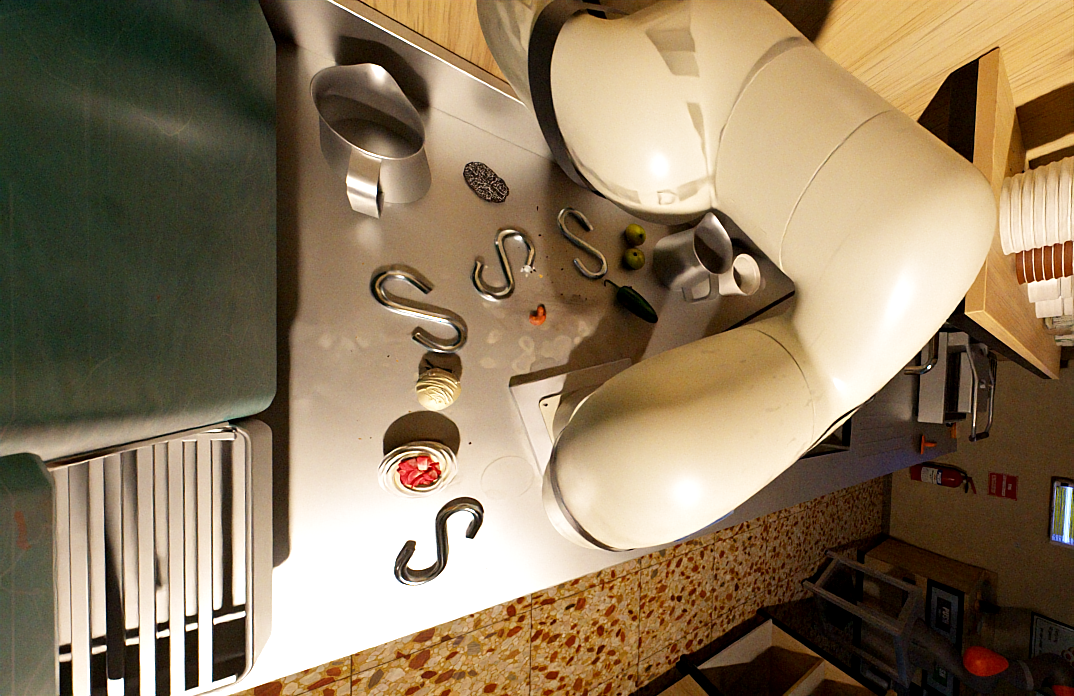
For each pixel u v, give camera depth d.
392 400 0.396
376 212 0.343
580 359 0.539
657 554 1.677
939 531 3.151
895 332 0.143
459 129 0.425
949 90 0.375
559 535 0.530
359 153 0.309
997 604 2.834
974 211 0.119
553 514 0.228
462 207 0.431
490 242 0.452
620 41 0.137
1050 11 0.296
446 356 0.427
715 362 0.139
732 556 2.041
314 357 0.355
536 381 0.483
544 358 0.504
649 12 0.143
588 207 0.537
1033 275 0.445
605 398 0.133
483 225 0.446
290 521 0.349
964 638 2.494
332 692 0.959
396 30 0.324
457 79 0.368
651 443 0.118
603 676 1.513
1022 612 2.718
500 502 0.474
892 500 3.462
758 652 2.048
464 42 0.344
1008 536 2.785
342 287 0.366
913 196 0.117
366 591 0.388
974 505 2.956
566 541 0.537
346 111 0.348
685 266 0.577
